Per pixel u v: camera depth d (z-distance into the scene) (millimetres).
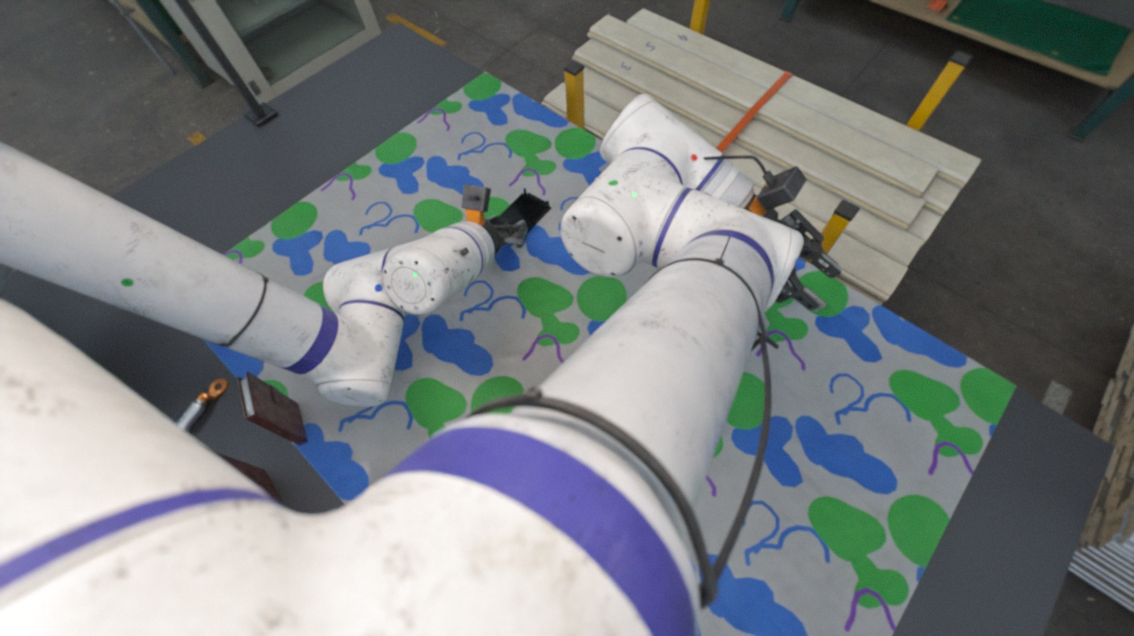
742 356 332
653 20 1801
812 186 1471
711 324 311
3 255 451
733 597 759
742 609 751
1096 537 1225
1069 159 2099
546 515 142
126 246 500
